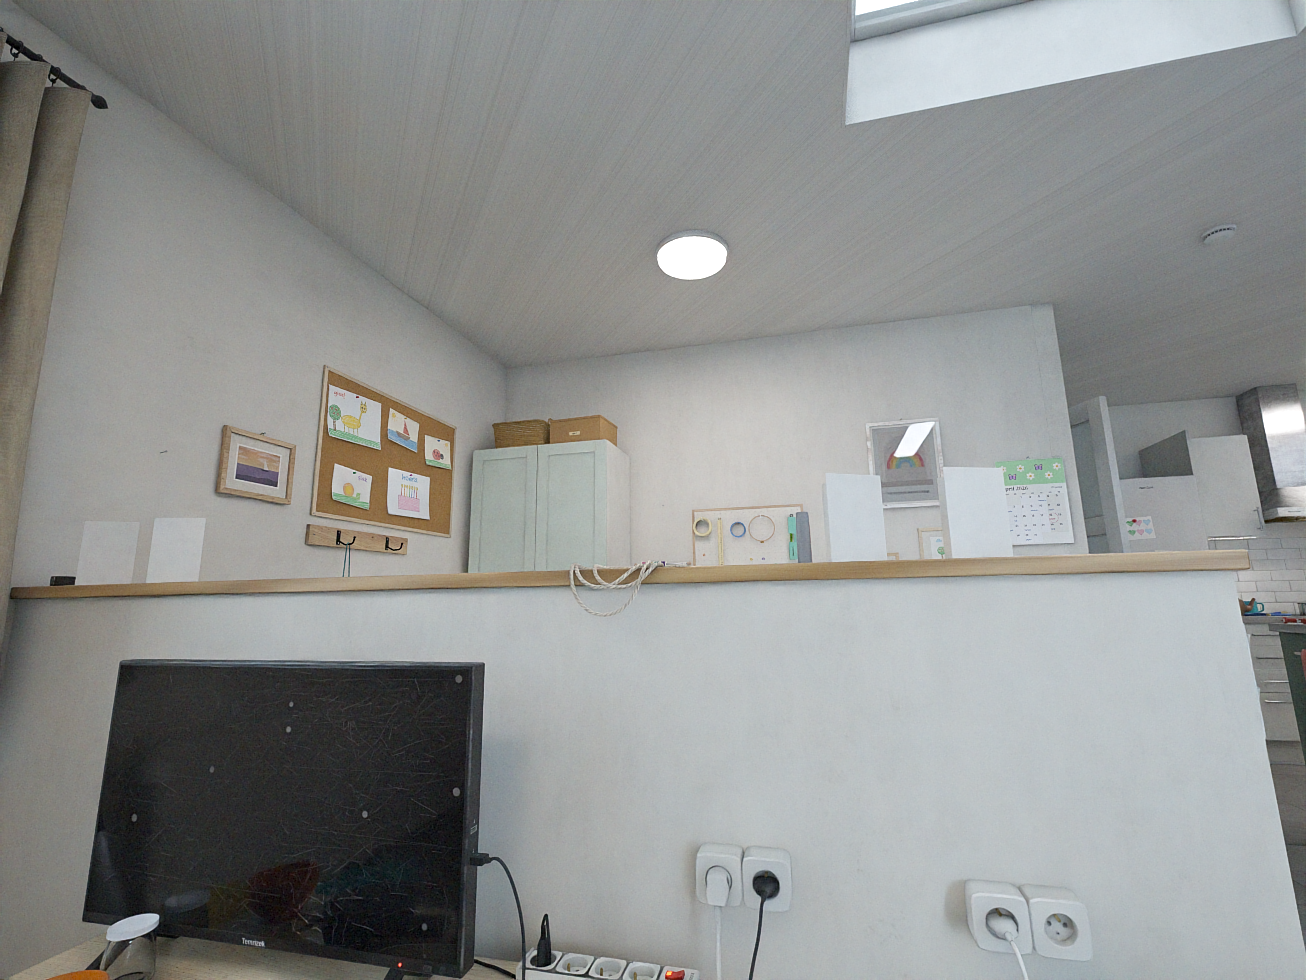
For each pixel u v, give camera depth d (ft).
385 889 2.930
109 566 4.568
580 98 5.863
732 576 3.261
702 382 11.418
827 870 2.944
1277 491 13.801
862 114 6.215
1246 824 2.582
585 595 3.501
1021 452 9.827
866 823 2.938
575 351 11.772
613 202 7.398
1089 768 2.754
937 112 6.105
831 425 10.670
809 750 3.059
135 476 5.509
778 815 3.042
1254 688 2.657
